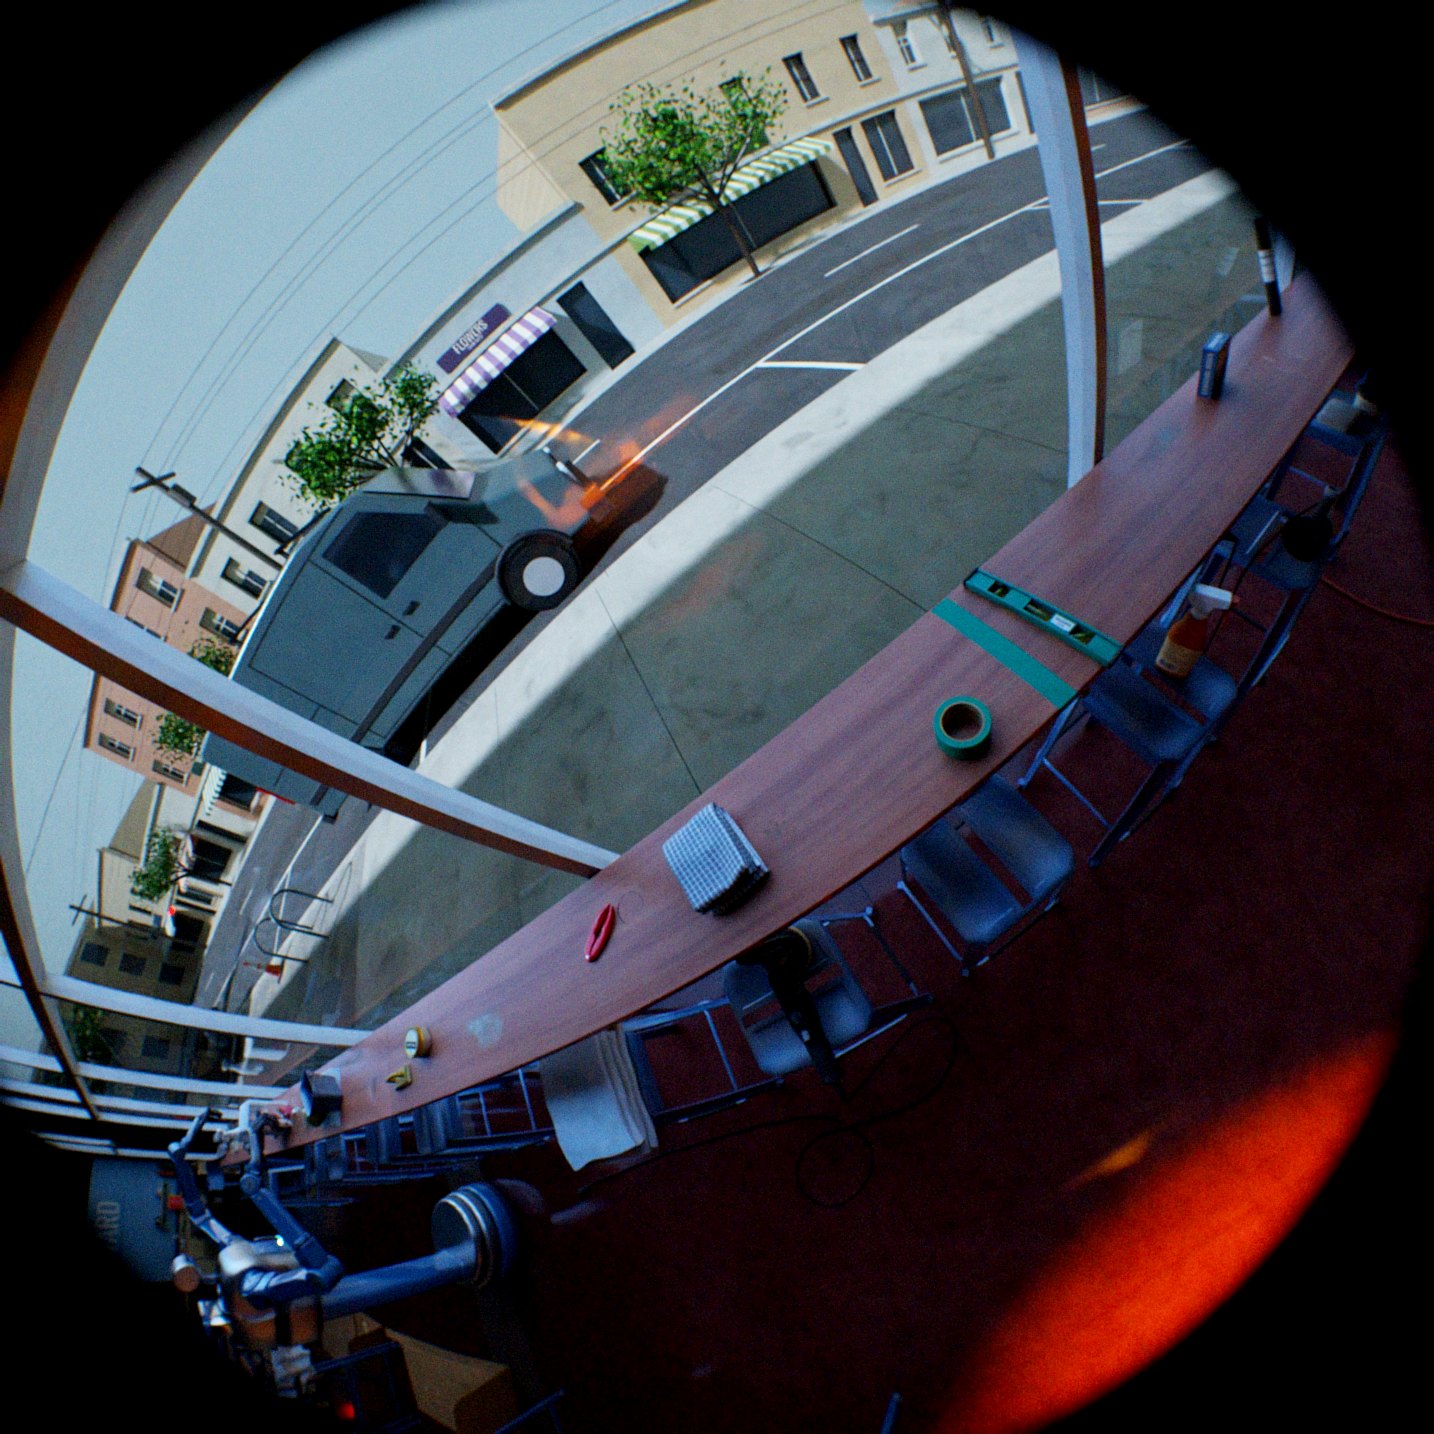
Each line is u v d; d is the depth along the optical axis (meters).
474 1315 1.334
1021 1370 0.446
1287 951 0.638
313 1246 0.733
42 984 0.529
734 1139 1.384
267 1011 5.362
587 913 0.975
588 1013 0.845
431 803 0.734
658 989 0.788
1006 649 0.695
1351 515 0.617
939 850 0.890
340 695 4.018
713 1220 1.231
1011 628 0.704
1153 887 1.006
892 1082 1.220
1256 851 0.813
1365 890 0.510
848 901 1.635
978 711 0.645
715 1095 1.519
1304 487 0.907
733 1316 0.959
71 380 0.161
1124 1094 0.786
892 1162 1.070
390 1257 1.798
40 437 0.163
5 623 0.226
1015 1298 0.610
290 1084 3.780
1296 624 0.882
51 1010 0.603
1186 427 0.577
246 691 0.504
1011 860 0.788
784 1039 0.880
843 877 0.701
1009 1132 0.930
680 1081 1.624
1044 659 0.645
